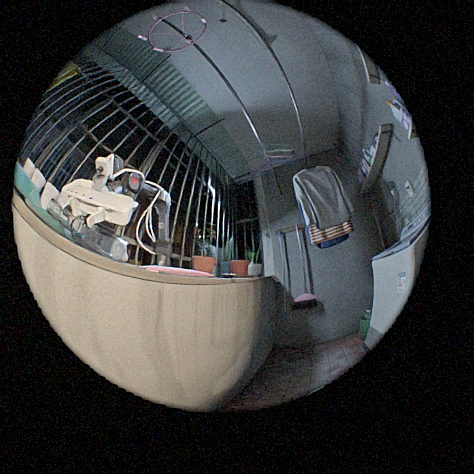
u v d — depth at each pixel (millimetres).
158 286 233
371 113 350
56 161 807
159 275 232
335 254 956
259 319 631
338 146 1388
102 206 175
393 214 420
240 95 1090
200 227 4449
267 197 1814
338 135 1233
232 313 423
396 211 366
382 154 426
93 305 92
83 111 1232
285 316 921
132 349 92
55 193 194
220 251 5299
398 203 329
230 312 415
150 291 211
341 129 1076
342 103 724
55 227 104
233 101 1161
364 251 721
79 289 84
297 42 335
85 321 55
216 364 216
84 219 130
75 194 143
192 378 115
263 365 432
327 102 886
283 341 730
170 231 2955
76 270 96
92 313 80
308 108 1060
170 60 668
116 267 160
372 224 751
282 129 1406
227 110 1265
